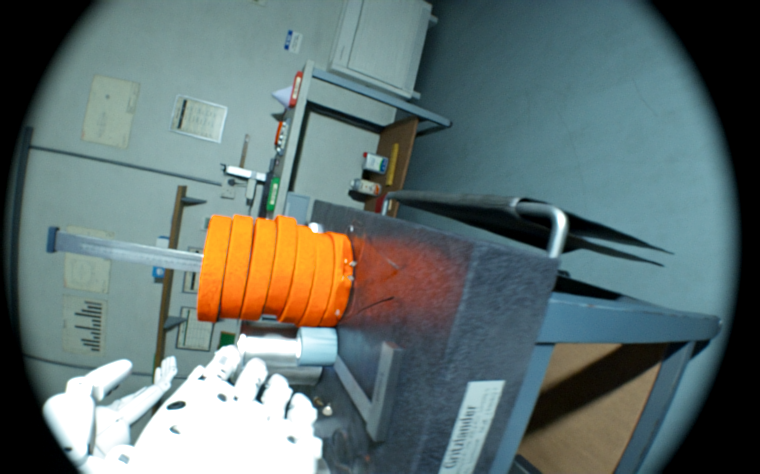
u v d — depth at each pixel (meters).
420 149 2.192
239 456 0.119
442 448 0.263
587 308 0.360
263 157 2.152
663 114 0.841
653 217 0.847
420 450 0.255
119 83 1.746
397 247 0.349
